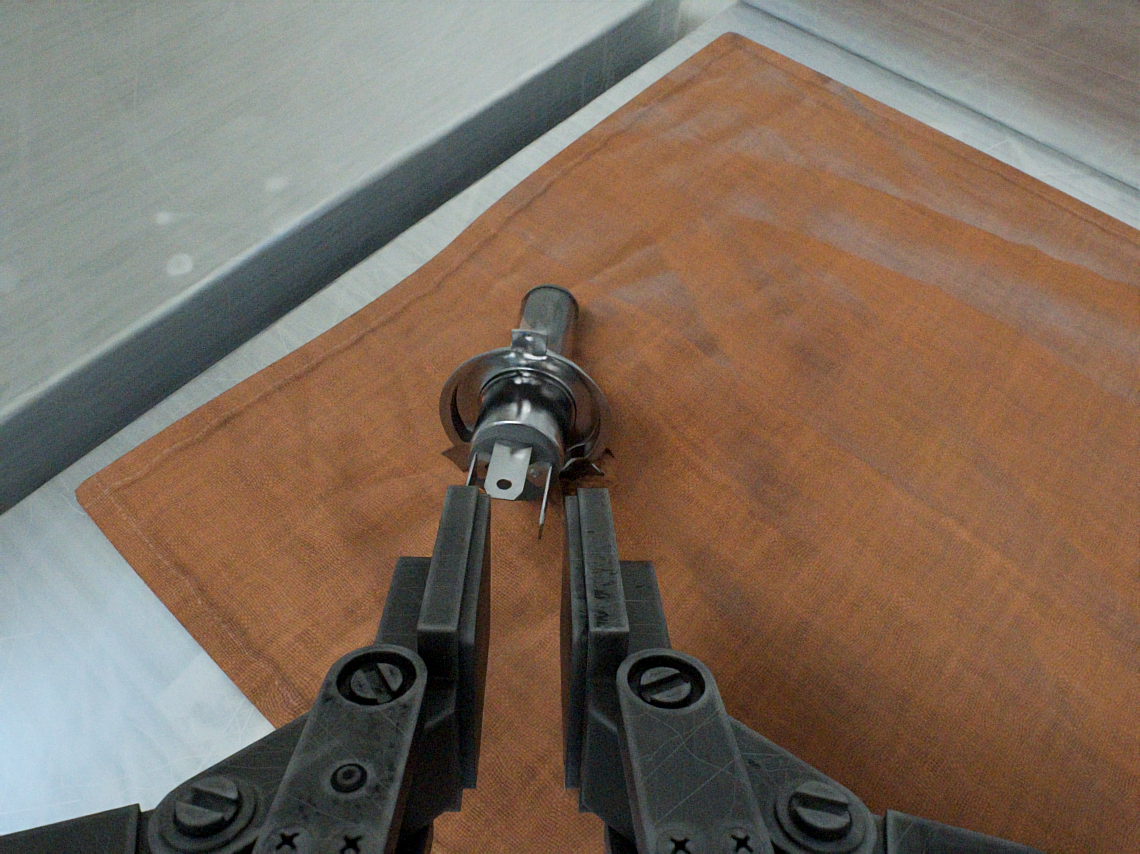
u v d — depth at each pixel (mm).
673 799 83
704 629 197
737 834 79
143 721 181
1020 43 291
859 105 316
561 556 204
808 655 195
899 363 246
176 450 219
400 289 254
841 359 246
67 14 330
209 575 200
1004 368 247
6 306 245
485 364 199
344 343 241
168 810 85
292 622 194
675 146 297
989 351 250
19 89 302
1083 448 232
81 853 83
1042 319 258
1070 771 183
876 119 312
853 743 184
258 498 212
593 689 105
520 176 286
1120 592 207
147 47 319
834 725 186
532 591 200
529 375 197
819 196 286
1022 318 258
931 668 195
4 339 238
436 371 237
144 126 293
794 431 231
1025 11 284
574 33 336
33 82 305
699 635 196
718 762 88
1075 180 299
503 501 211
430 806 103
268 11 336
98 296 248
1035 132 307
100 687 185
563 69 334
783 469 224
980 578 208
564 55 330
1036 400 240
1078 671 196
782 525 214
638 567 130
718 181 288
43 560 201
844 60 334
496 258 263
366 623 195
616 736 99
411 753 89
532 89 325
